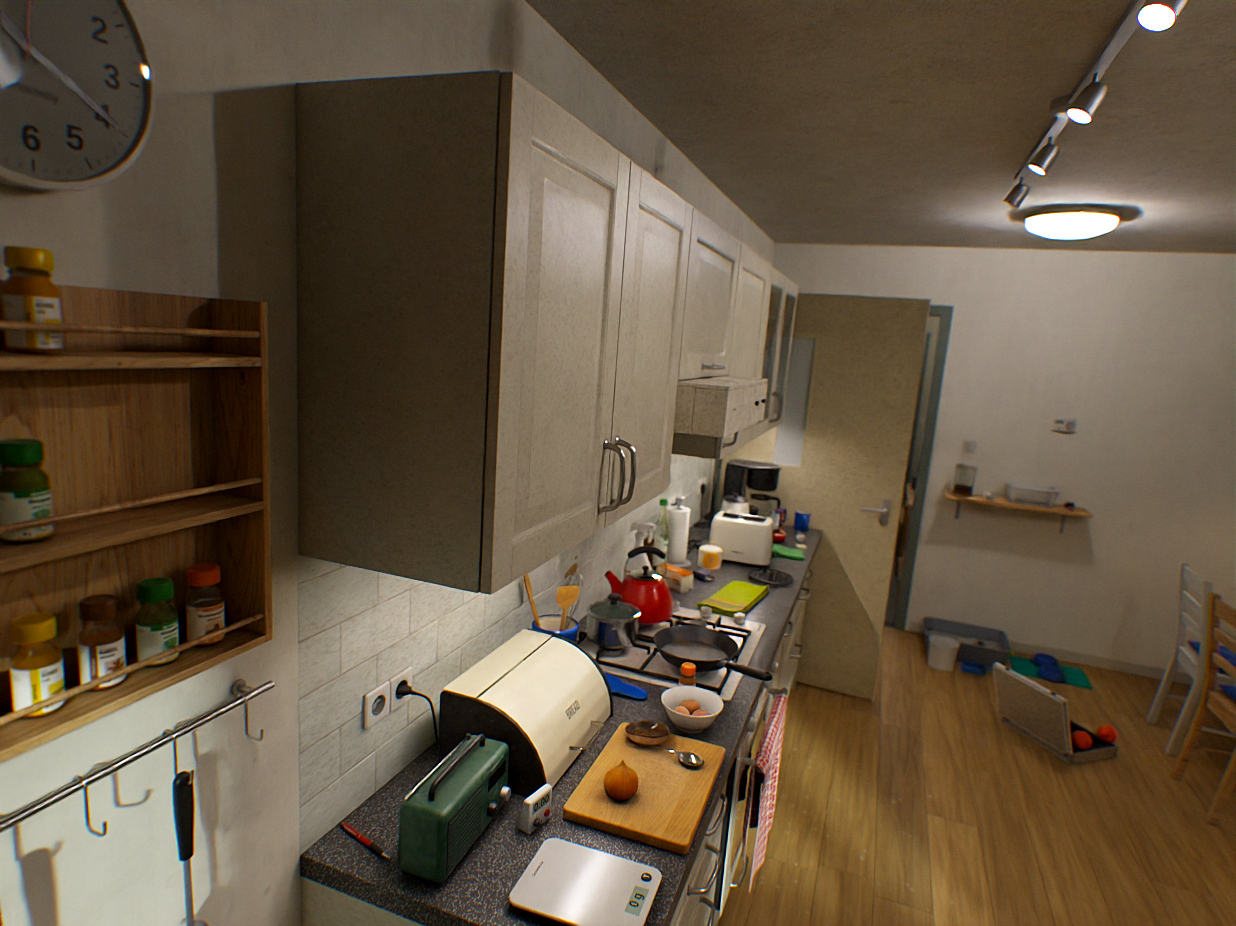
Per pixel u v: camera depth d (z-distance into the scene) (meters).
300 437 1.125
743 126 2.365
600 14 1.618
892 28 1.583
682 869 1.289
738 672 2.070
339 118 1.017
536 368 1.088
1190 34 1.511
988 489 4.675
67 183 0.742
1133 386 4.318
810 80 1.921
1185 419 4.251
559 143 1.061
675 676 2.015
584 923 1.130
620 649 2.119
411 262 1.009
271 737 1.159
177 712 0.989
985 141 2.338
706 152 2.719
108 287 0.830
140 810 0.955
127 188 0.835
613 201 1.287
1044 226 3.305
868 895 2.509
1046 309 4.419
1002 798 3.127
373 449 1.079
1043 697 3.435
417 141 0.979
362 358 1.062
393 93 0.982
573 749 1.550
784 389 3.726
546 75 1.709
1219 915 2.534
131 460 0.877
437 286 1.000
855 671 3.933
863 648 3.899
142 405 0.880
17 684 0.750
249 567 0.992
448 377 1.015
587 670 1.740
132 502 0.797
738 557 3.095
